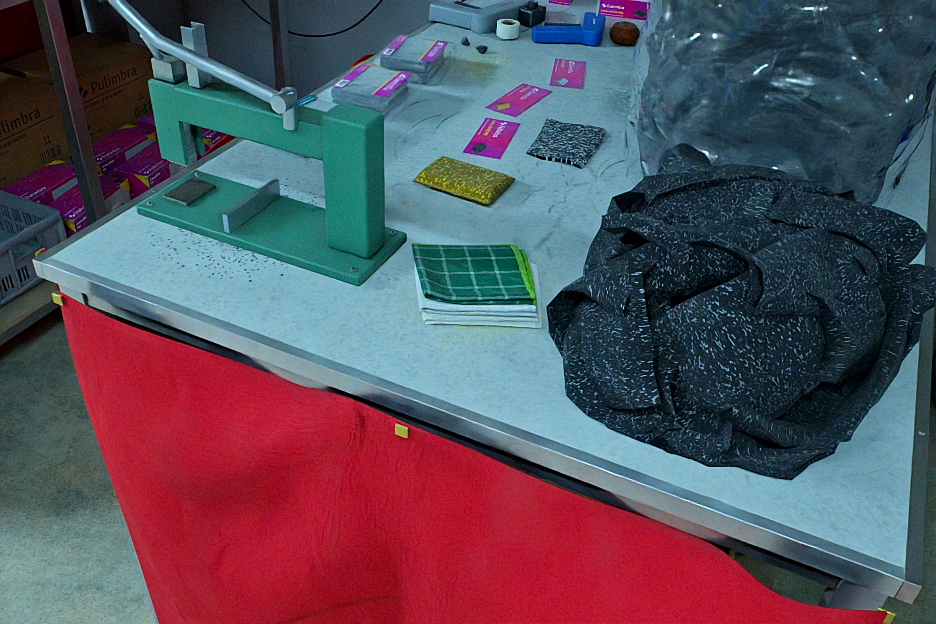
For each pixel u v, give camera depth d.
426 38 1.723
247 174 1.230
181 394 1.001
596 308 0.854
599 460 0.813
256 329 0.946
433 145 1.336
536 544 0.856
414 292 1.018
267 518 1.062
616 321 0.820
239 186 1.172
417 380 0.892
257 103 1.008
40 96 2.705
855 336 0.760
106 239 1.075
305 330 0.949
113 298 1.000
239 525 1.088
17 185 2.505
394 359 0.918
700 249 0.798
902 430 0.870
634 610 0.832
